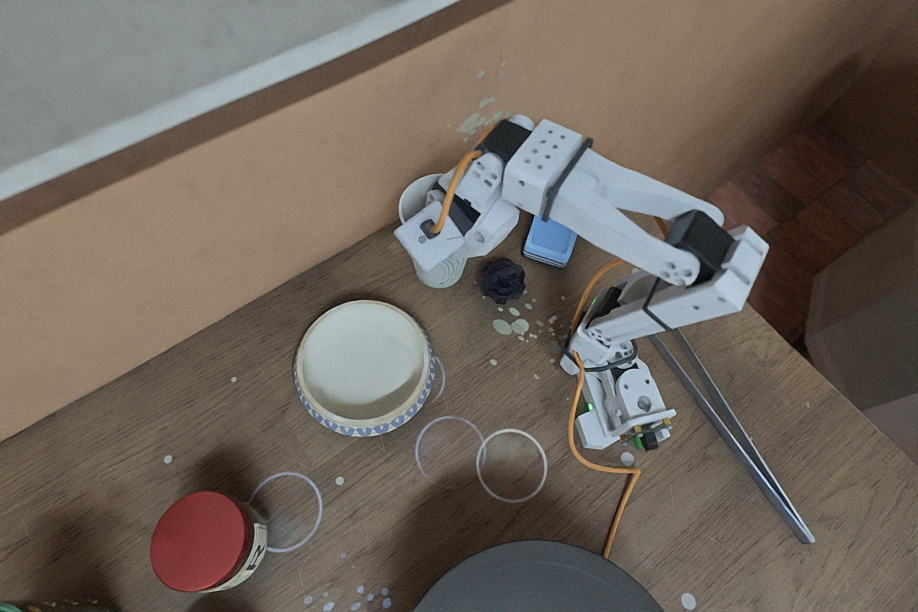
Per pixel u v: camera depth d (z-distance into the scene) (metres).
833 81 1.461
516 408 0.522
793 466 0.507
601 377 0.491
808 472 0.506
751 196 1.613
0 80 0.274
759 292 1.467
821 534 0.482
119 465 0.484
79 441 0.491
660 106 0.838
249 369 0.528
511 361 0.543
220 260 0.482
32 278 0.375
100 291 0.423
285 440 0.499
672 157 1.087
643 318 0.368
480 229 0.410
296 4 0.338
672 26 0.661
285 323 0.551
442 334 0.553
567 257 0.571
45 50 0.275
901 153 1.620
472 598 0.352
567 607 0.352
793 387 0.543
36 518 0.462
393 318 0.538
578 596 0.355
